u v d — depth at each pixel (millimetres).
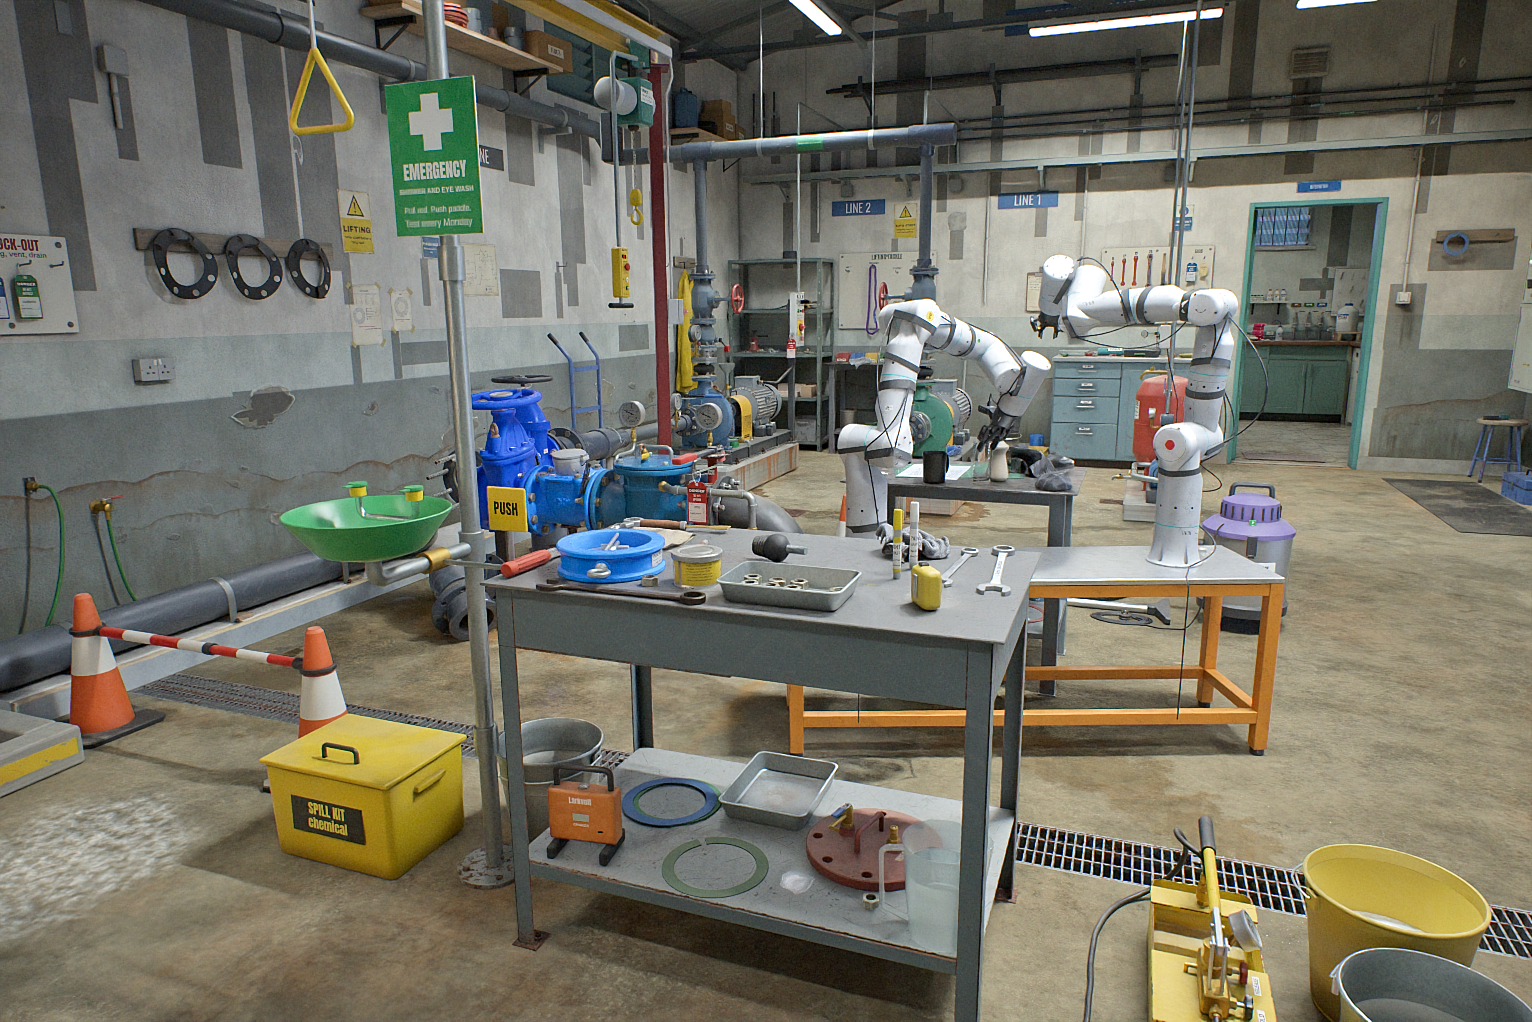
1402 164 7267
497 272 5852
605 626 1811
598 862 1985
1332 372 10655
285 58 4334
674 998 1883
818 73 8693
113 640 3419
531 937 2034
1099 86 7899
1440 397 7469
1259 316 11321
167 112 3834
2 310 3288
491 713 2239
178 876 2306
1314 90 7375
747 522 3535
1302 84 7396
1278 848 2383
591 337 6901
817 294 8671
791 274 9149
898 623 1612
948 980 1927
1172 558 2881
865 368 8626
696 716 3183
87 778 2796
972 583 1840
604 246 6984
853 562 1999
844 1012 1842
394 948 2039
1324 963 1795
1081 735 3018
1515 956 1985
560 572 1908
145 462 3846
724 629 1720
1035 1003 1861
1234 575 2788
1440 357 7418
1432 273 7332
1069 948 2019
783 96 8847
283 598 4191
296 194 4439
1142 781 2724
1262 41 7434
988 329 8594
